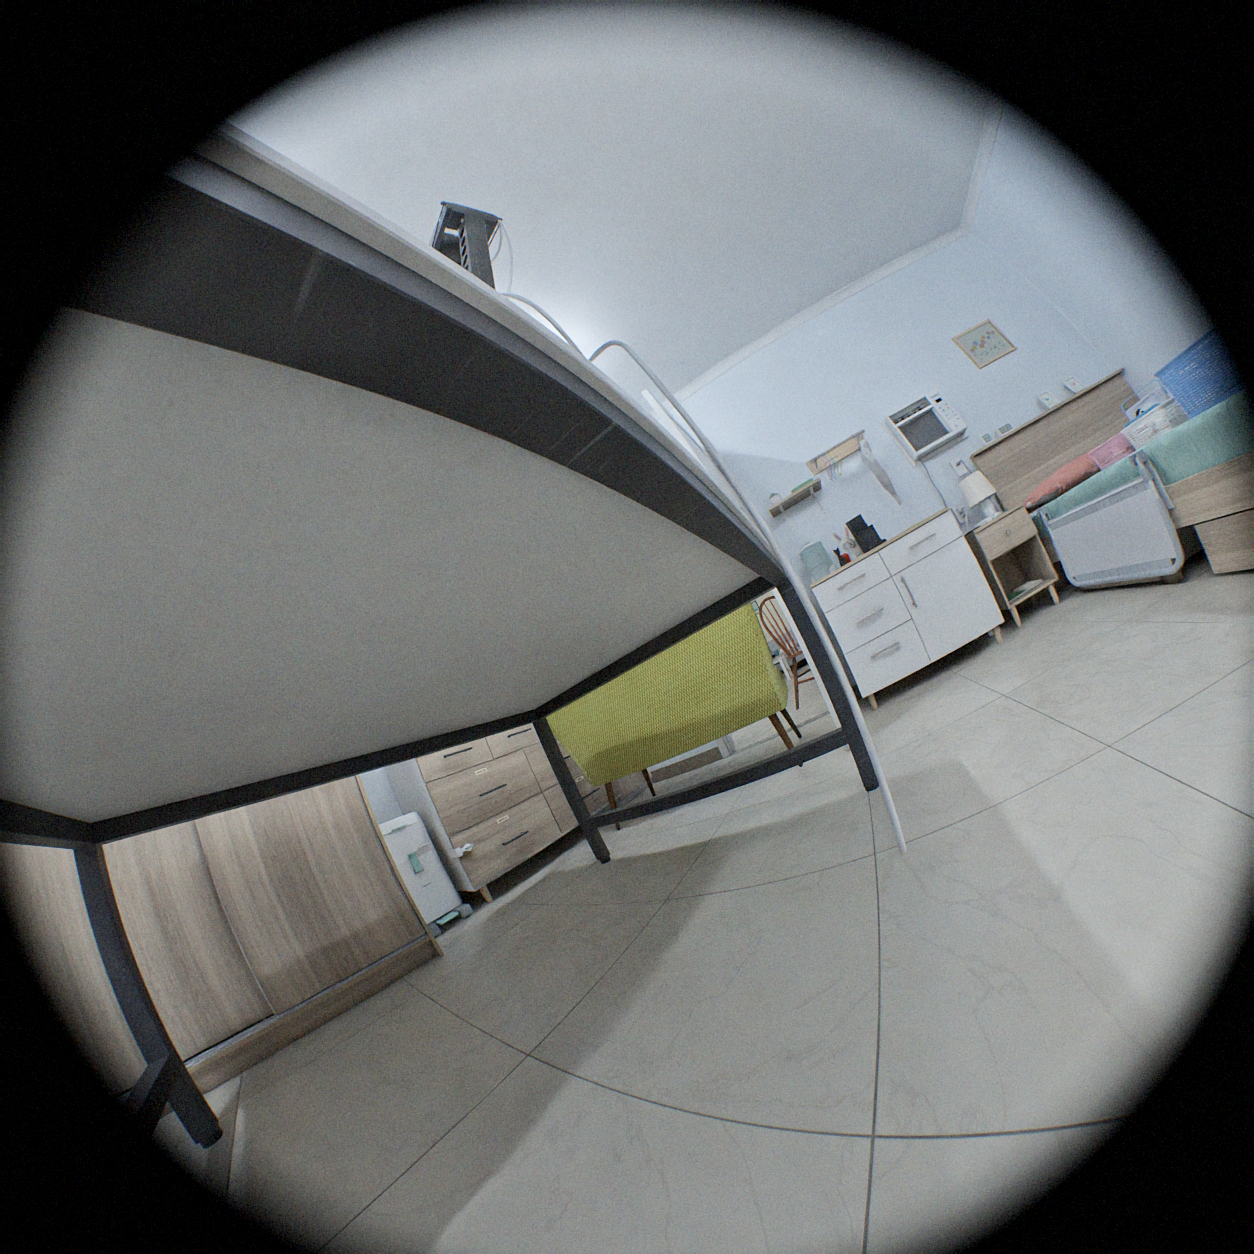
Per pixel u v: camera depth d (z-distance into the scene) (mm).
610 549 507
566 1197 166
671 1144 219
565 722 2013
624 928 872
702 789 1245
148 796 340
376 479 206
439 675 653
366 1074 388
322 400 130
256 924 579
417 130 393
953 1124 116
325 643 348
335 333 80
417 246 87
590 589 616
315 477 171
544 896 1341
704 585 913
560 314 1445
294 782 716
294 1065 387
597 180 776
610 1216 140
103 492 70
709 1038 387
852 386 1818
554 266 1148
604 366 1941
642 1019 484
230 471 123
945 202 848
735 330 1909
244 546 172
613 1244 110
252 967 505
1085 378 912
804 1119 198
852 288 1586
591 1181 185
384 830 1285
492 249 951
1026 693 771
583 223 965
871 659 1649
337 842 916
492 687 925
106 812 275
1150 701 332
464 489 268
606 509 403
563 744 2048
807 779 1366
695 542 615
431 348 110
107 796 248
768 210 1021
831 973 411
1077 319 794
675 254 1245
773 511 2160
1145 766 262
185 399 75
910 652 1537
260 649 277
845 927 498
